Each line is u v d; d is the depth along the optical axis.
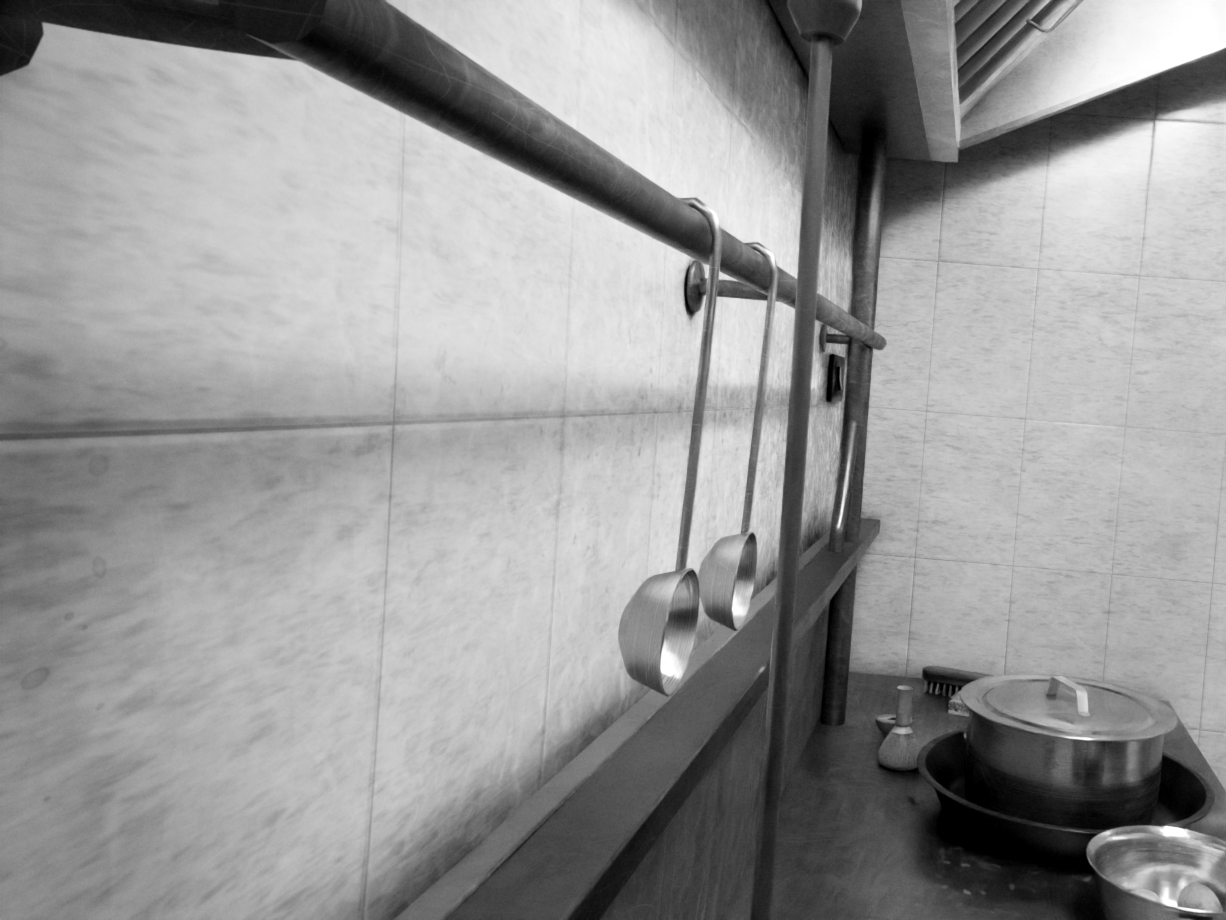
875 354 2.126
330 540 0.458
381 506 0.494
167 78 0.359
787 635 0.404
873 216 1.744
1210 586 2.135
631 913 0.803
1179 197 2.090
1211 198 2.088
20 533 0.321
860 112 1.617
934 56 1.325
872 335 1.559
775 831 0.410
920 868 1.294
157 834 0.382
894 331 2.122
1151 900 1.078
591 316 0.732
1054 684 1.520
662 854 0.875
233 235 0.389
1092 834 1.300
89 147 0.334
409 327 0.505
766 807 0.408
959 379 2.124
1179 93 2.078
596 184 0.439
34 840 0.340
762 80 1.200
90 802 0.355
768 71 1.227
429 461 0.533
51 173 0.323
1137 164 2.088
